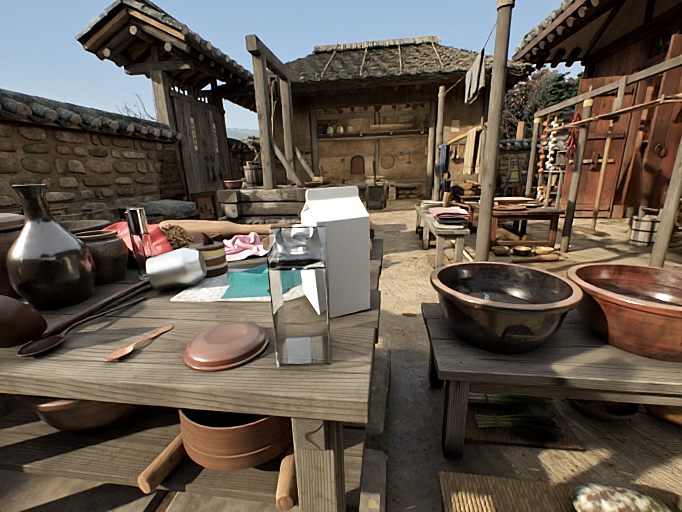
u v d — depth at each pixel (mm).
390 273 2639
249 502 705
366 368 398
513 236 3590
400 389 1232
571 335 970
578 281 926
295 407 359
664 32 4166
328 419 357
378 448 848
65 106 3289
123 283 753
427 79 5581
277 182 7144
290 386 368
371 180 7323
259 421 537
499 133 1966
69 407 598
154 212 3792
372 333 484
